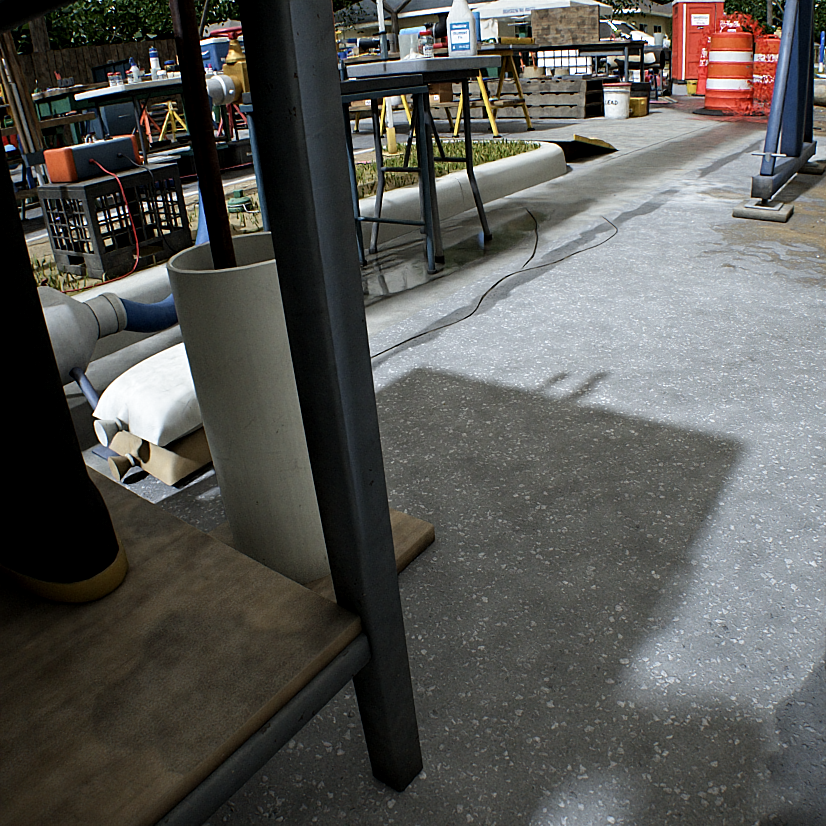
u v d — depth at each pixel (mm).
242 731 429
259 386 744
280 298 717
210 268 821
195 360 751
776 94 2556
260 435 770
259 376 739
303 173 366
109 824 361
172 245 2058
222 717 434
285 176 373
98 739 417
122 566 562
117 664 479
